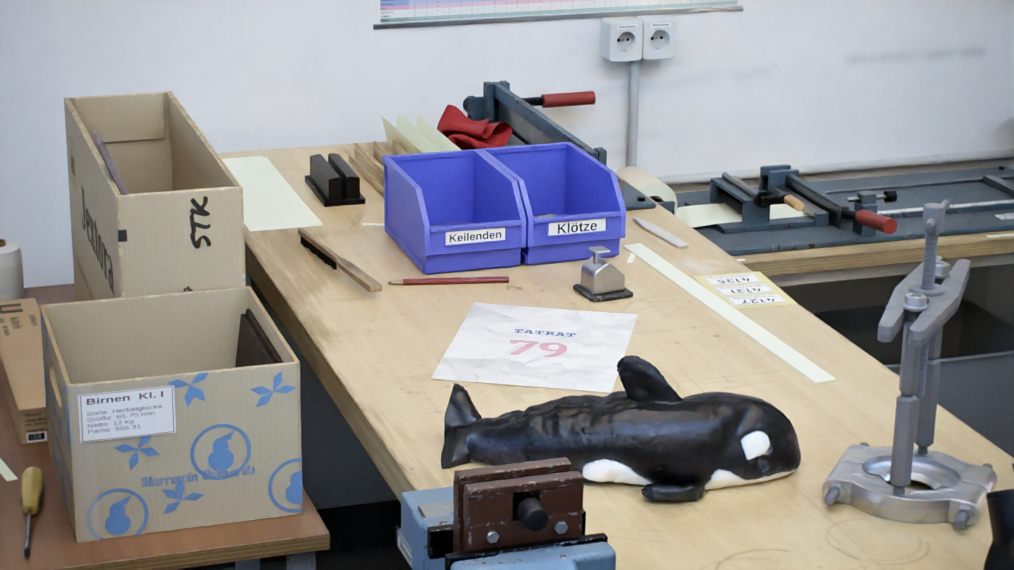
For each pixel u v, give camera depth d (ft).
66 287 10.631
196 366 8.729
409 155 10.213
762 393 8.315
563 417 7.407
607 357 8.668
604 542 5.534
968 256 11.979
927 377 7.400
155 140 10.382
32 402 8.700
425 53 12.138
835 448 7.787
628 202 10.791
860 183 12.972
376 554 13.001
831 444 7.824
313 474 12.393
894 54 13.162
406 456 7.654
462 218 10.421
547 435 7.399
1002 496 6.635
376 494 12.969
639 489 7.403
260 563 12.856
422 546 5.666
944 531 7.107
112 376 8.621
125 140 10.319
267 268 9.751
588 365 8.576
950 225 12.128
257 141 11.977
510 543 5.503
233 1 11.667
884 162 13.305
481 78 12.302
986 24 13.311
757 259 11.574
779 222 12.022
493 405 8.148
